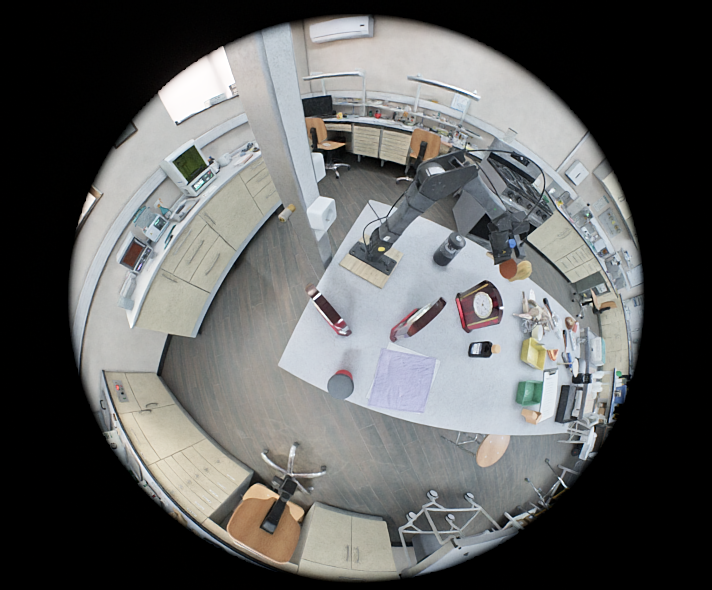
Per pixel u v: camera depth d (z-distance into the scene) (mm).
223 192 929
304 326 534
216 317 1321
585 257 962
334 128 1514
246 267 1508
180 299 909
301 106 137
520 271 512
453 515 561
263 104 100
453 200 1938
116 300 462
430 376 479
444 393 460
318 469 895
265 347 1252
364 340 523
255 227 1517
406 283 591
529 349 447
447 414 432
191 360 1150
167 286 754
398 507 709
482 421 409
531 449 749
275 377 1173
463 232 1567
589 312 1364
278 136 155
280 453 930
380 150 1702
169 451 377
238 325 1305
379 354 508
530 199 781
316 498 757
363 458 950
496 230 346
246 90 73
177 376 1063
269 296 1404
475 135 1088
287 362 493
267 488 472
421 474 862
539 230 1389
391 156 1723
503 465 757
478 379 469
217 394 1068
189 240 833
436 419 428
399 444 994
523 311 555
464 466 845
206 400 1028
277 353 1241
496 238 380
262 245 1599
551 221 1132
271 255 1552
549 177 909
